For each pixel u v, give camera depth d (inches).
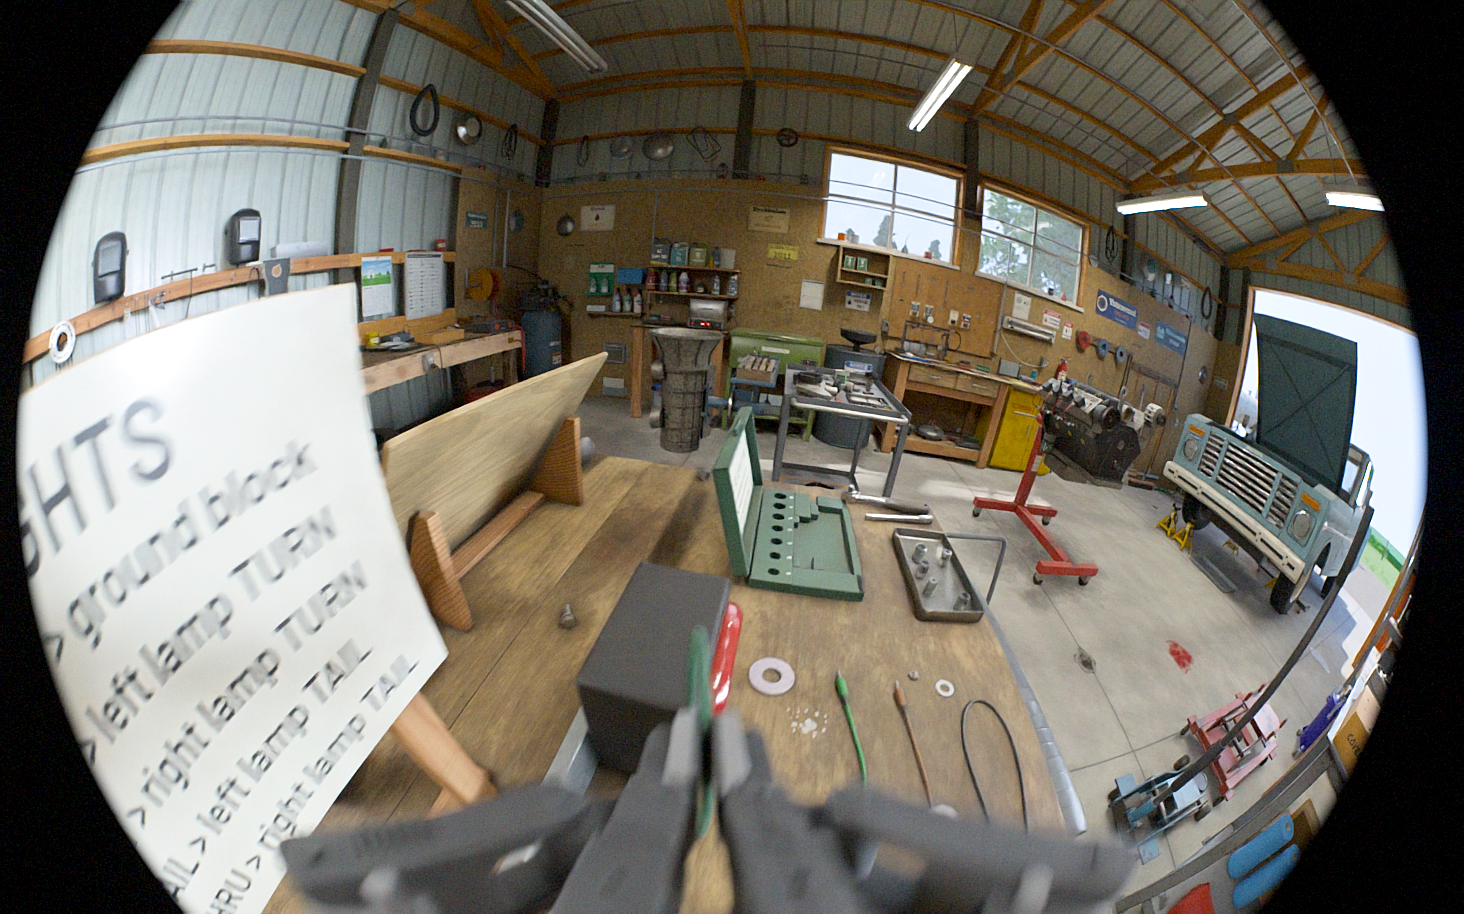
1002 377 132.92
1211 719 21.61
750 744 3.40
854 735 13.32
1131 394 127.88
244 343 2.39
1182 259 96.31
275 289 47.34
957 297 133.71
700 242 144.36
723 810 2.53
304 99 32.14
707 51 106.37
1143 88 42.95
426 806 7.85
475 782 7.88
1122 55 37.03
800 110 120.59
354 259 68.88
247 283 41.26
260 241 37.51
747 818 2.00
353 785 7.08
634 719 9.44
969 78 88.68
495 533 23.12
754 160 132.53
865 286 137.03
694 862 8.46
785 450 134.78
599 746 10.71
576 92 126.80
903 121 114.44
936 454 146.03
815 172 130.70
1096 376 130.48
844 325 147.65
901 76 101.09
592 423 143.00
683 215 140.99
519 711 12.95
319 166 48.14
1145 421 53.74
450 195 99.90
